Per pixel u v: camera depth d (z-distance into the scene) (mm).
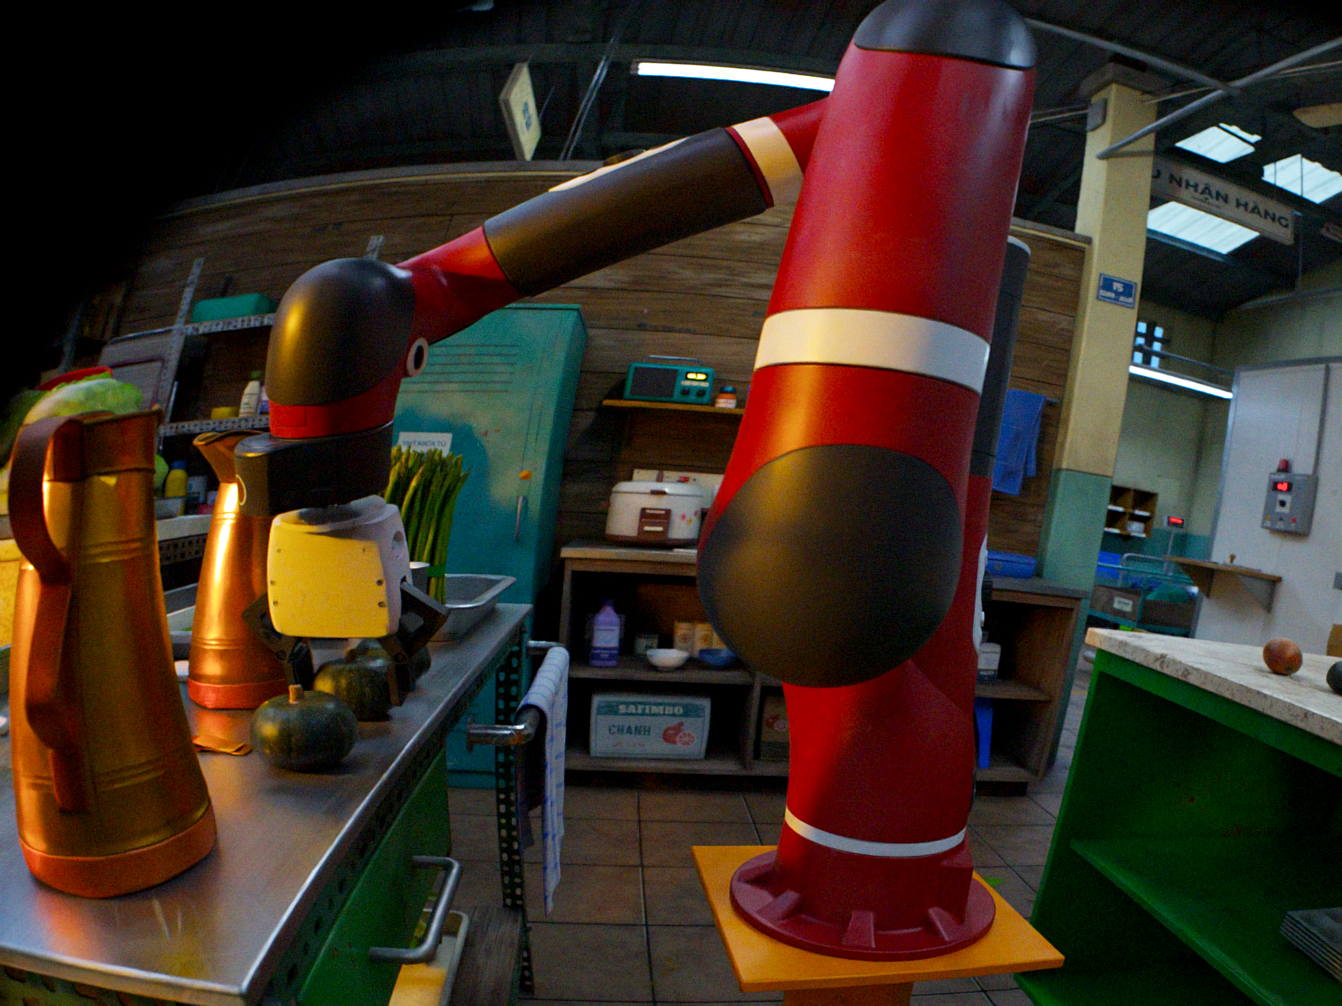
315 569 452
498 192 1972
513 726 745
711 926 1729
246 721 504
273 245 1776
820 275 325
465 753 2223
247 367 1944
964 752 630
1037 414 2691
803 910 640
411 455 910
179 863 282
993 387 544
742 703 2612
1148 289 7187
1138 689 1350
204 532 947
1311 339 6331
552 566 2538
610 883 1851
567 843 2025
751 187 450
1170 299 7281
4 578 581
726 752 2636
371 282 342
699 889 1890
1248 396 4042
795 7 3040
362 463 417
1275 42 2880
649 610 2661
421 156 4300
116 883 249
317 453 390
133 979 211
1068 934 1499
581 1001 1382
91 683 233
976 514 576
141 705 259
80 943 212
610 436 2435
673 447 2503
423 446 1889
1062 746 3557
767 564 371
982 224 325
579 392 2350
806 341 336
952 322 337
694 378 2326
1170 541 8107
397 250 1956
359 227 1867
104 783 242
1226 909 1187
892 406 342
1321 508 3606
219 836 332
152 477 252
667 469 2525
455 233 1996
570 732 2637
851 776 604
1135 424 7852
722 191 447
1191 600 5830
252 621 479
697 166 427
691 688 2567
